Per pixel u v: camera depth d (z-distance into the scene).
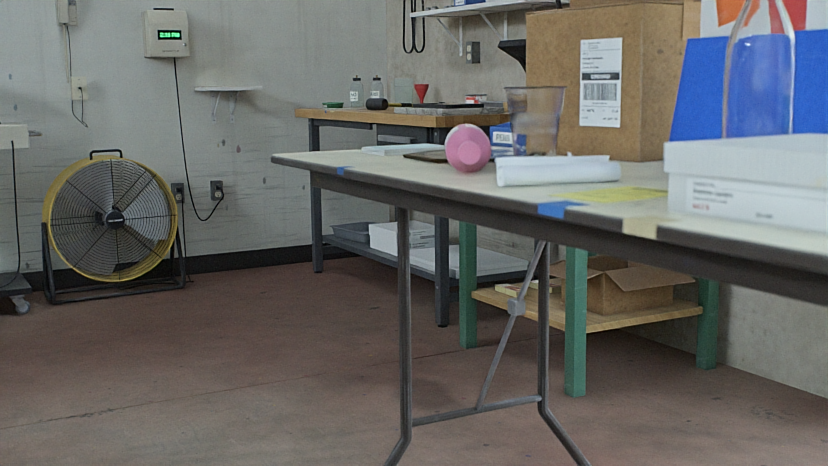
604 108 1.698
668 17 1.633
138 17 4.874
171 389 3.254
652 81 1.633
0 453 2.718
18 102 4.662
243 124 5.209
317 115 4.828
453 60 4.913
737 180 0.962
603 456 2.632
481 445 2.720
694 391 3.164
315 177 1.886
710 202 0.994
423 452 2.675
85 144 4.834
